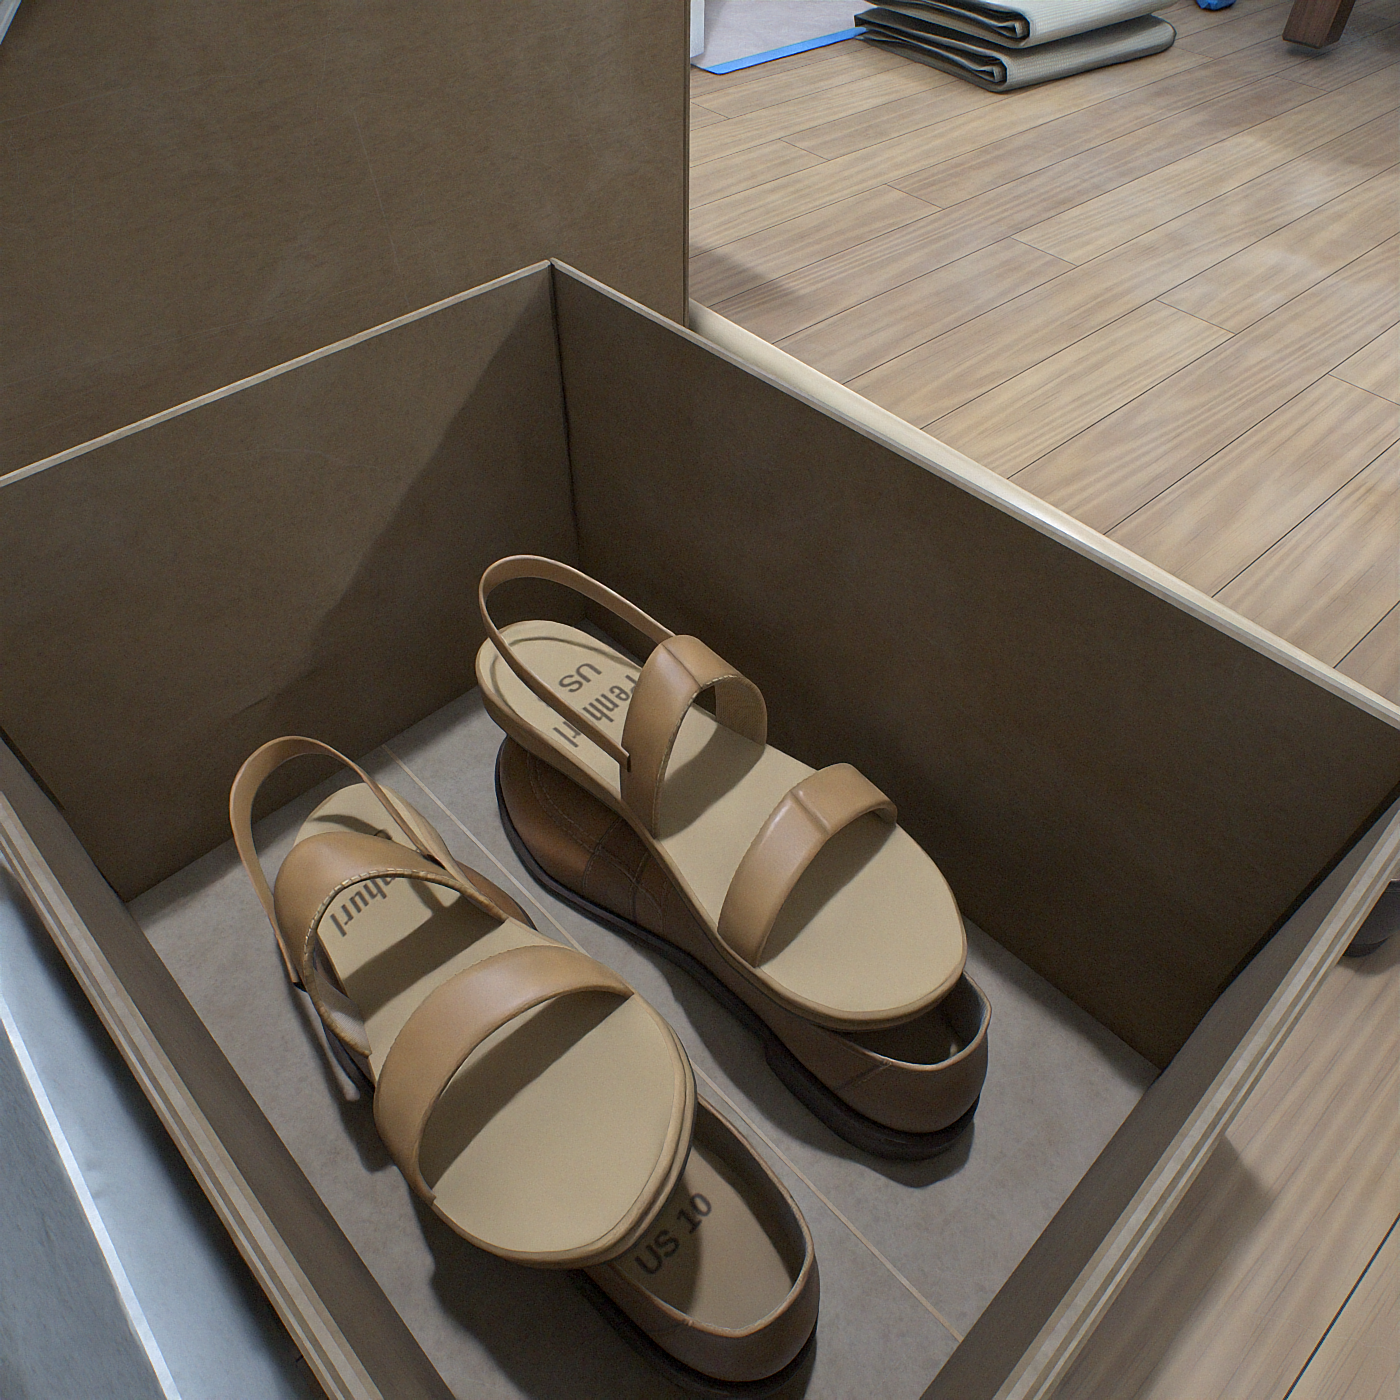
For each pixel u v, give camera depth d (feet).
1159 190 3.580
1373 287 3.114
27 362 1.676
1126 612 1.066
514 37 1.905
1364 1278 1.292
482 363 1.504
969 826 1.479
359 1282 0.905
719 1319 1.161
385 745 1.829
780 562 1.463
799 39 4.655
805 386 2.518
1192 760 1.104
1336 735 0.962
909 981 1.209
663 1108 0.996
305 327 1.963
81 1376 0.757
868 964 1.228
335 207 1.868
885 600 1.339
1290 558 2.243
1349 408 2.654
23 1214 0.844
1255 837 1.096
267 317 1.902
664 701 1.252
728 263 3.151
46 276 1.622
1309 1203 1.352
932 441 2.340
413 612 1.687
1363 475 2.456
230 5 1.576
